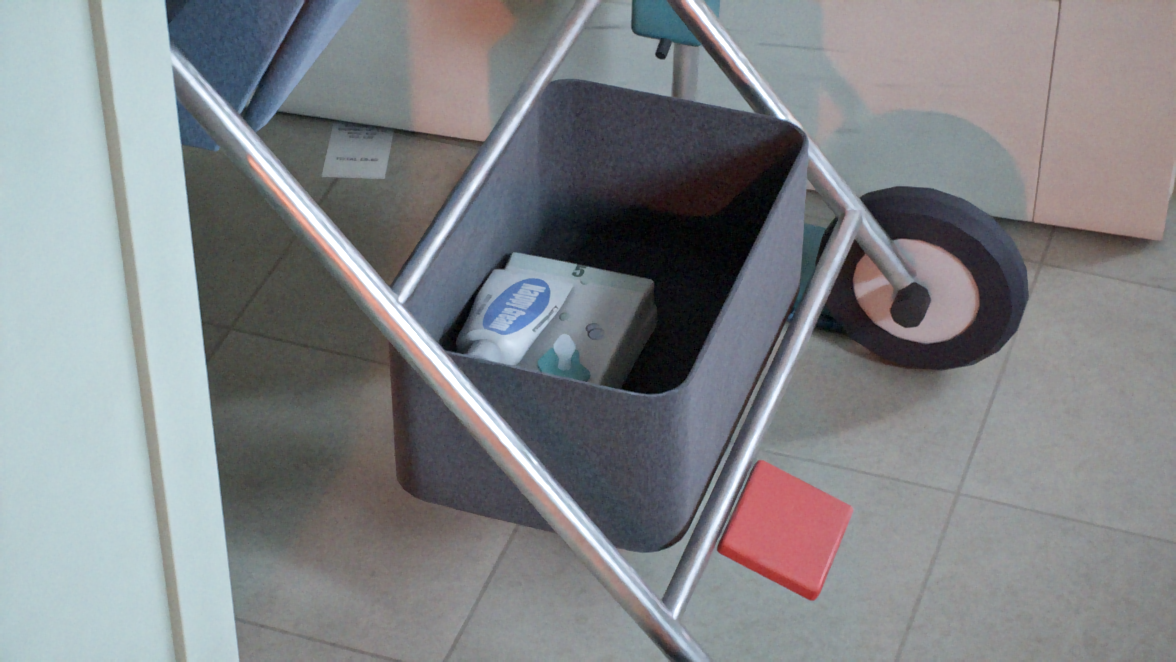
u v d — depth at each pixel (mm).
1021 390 2221
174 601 1575
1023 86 2299
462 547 2081
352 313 2298
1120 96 2281
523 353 1918
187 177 2447
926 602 2035
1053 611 2027
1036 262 2351
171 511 1534
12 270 1309
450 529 2096
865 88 2339
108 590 1494
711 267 2093
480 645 2001
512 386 1801
